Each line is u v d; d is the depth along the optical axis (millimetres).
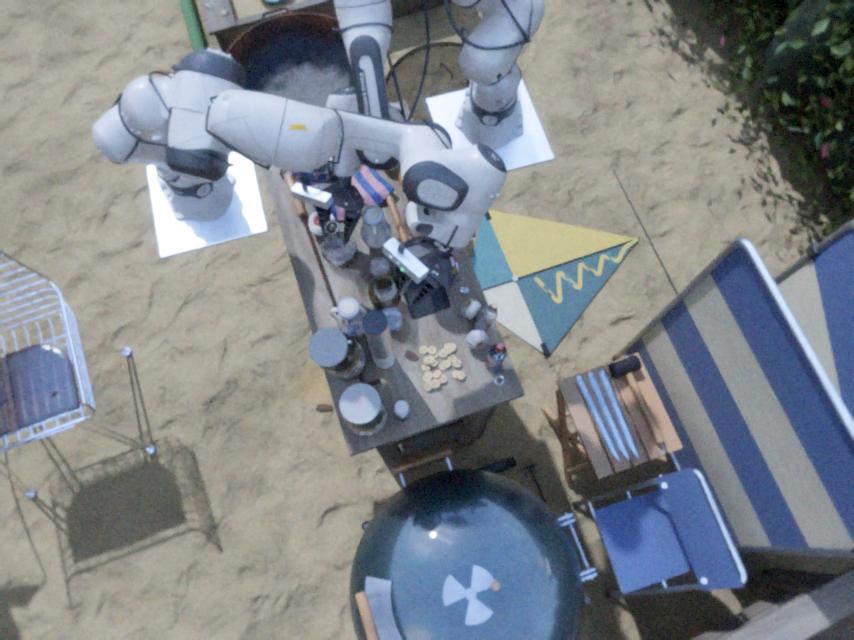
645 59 3047
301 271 1573
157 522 2363
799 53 2433
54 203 2820
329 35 2656
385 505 1601
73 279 2696
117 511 2377
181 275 2695
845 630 1822
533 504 1555
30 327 2626
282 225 1616
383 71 1230
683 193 2803
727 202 2786
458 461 2426
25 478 2418
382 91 1234
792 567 2284
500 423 2474
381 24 1214
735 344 1687
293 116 979
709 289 1721
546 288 2650
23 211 2811
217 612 2259
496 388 1470
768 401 1622
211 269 2702
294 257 1586
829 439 1429
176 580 2295
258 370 2553
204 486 2405
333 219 1581
